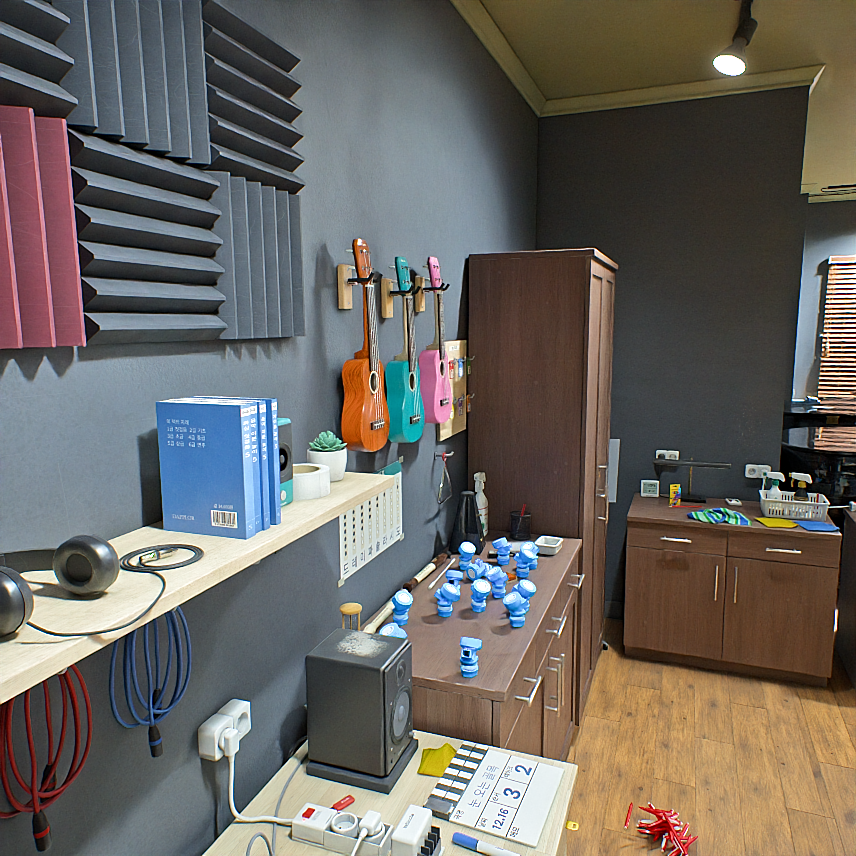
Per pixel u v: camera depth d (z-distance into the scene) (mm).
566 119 3780
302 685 1700
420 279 2252
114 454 1109
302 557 1669
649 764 2745
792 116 3426
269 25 1451
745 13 2561
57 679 1032
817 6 2714
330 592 1812
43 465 990
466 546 2381
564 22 2800
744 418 3682
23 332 931
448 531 2703
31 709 994
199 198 1249
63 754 1050
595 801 2537
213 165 1266
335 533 1822
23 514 965
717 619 3378
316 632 1752
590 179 3780
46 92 920
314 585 1731
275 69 1398
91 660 1088
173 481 1130
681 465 3575
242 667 1462
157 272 1136
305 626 1699
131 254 1077
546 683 2181
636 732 2953
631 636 3534
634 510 3540
